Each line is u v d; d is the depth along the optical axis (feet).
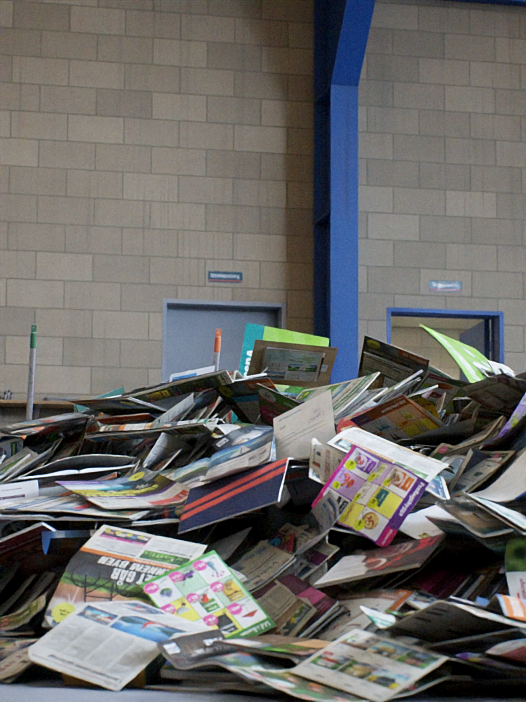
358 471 14.073
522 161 40.734
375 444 14.543
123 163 38.612
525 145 40.801
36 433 18.330
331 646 11.314
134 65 38.949
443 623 11.321
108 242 38.315
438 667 11.033
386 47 40.338
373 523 13.626
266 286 38.985
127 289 38.277
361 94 40.057
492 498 14.269
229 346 39.177
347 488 14.027
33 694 11.112
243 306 38.944
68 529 15.642
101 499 14.722
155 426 17.477
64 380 37.720
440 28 40.696
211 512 14.092
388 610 11.987
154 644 11.793
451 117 40.477
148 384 38.116
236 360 39.172
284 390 22.072
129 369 38.065
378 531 13.596
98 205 38.369
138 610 12.526
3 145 38.068
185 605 12.860
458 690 11.277
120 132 38.686
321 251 39.317
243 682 11.365
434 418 16.753
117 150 38.619
